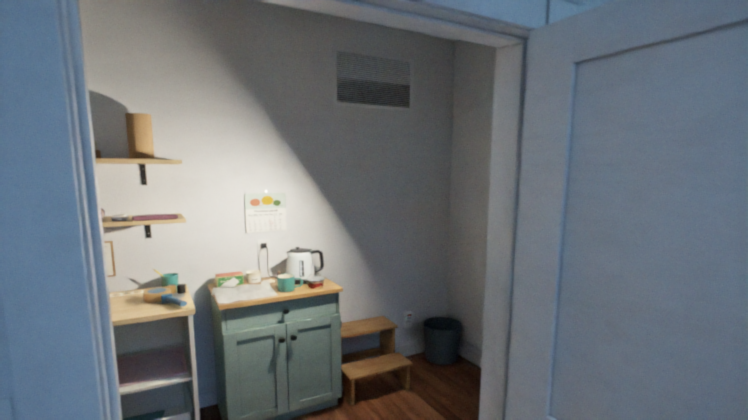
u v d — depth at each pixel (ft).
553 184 2.861
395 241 9.005
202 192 6.979
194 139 6.805
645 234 2.388
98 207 2.000
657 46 2.261
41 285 1.765
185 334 6.758
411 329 9.563
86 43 5.949
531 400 3.176
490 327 3.719
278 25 7.191
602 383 2.691
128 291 6.573
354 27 7.865
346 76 7.906
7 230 1.685
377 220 8.710
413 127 8.816
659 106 2.274
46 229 1.746
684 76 2.159
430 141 9.079
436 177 9.295
